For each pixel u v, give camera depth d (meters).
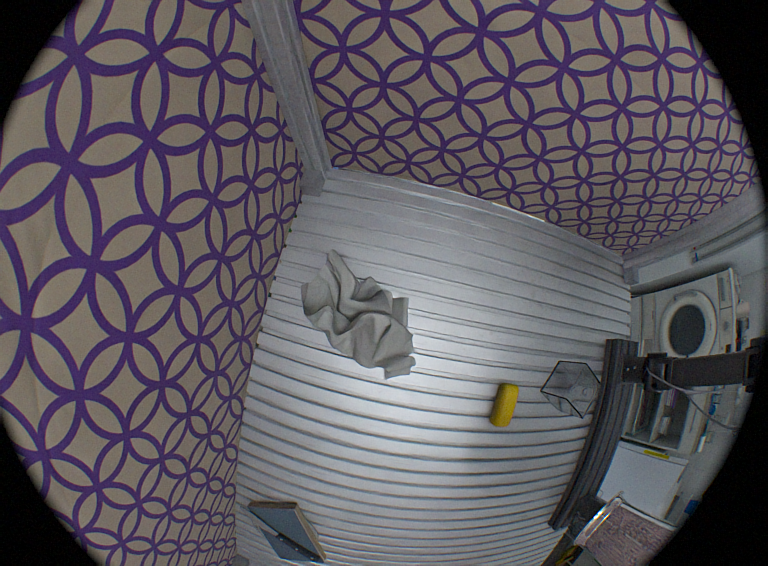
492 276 0.412
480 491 0.298
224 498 0.251
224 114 0.179
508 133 0.266
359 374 0.364
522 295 0.391
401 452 0.328
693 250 0.453
